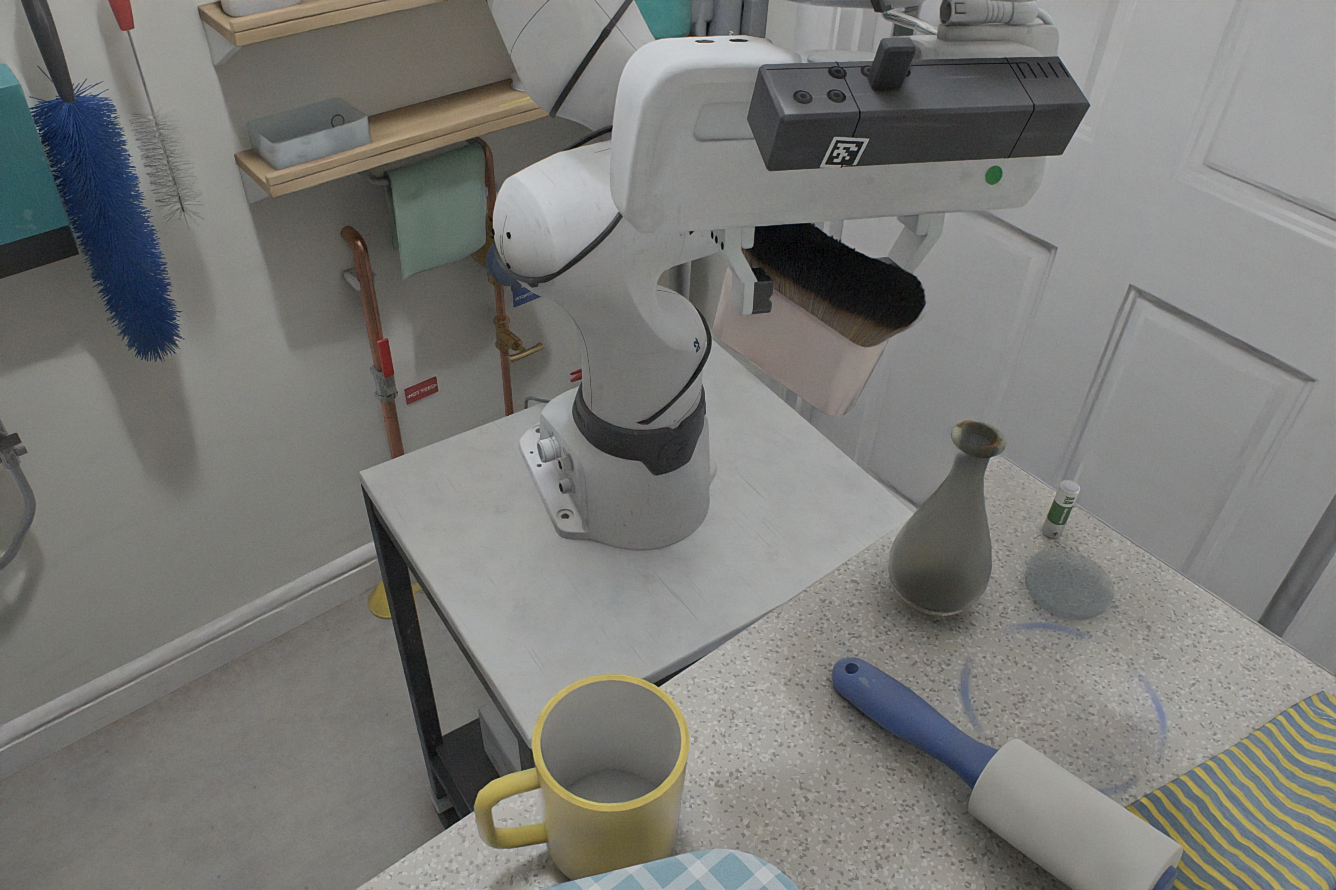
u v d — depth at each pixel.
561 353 1.877
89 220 1.118
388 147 1.290
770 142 0.360
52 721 1.550
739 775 0.609
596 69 0.778
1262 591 1.257
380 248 1.500
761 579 0.963
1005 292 1.386
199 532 1.559
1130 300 1.246
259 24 1.104
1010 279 1.371
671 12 1.306
